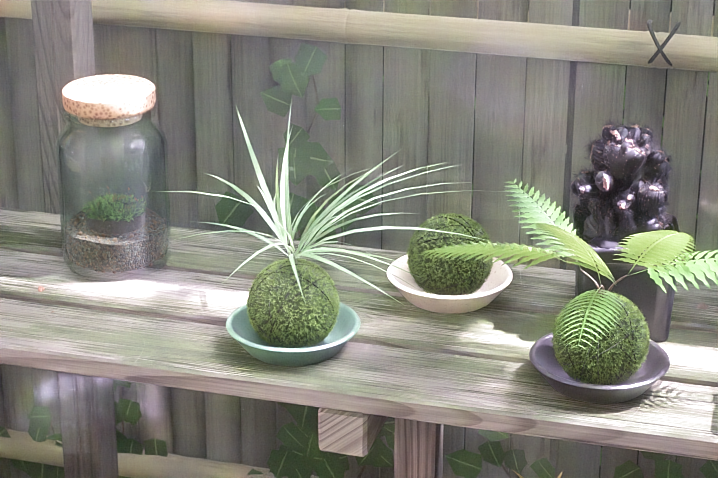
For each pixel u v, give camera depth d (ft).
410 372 4.389
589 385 4.155
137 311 4.762
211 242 5.219
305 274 4.406
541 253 4.206
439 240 4.700
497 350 4.512
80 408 5.810
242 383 4.362
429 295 4.664
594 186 4.479
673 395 4.270
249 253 5.137
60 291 4.866
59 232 5.293
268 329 4.409
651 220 4.464
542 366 4.304
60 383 5.795
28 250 5.183
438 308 4.708
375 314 4.725
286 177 4.401
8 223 5.363
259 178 4.527
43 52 5.346
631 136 4.412
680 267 4.125
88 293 4.854
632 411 4.189
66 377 5.778
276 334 4.398
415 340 4.569
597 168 4.514
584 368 4.212
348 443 4.343
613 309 4.038
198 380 4.396
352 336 4.426
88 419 5.817
